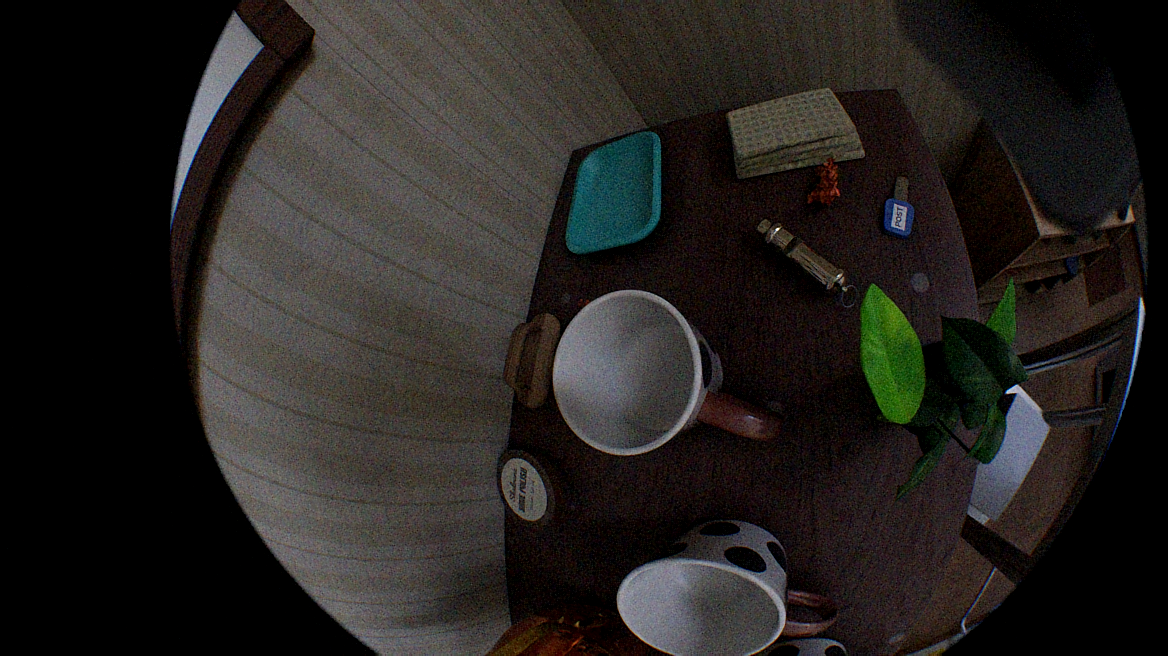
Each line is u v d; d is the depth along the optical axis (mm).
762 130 227
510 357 215
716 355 185
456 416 200
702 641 67
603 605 131
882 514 104
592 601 135
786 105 227
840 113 202
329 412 98
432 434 174
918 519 87
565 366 174
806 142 210
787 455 153
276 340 71
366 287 149
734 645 57
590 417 165
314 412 86
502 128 278
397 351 165
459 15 205
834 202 207
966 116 373
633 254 267
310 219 107
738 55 429
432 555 116
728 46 416
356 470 99
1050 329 378
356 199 143
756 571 82
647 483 179
